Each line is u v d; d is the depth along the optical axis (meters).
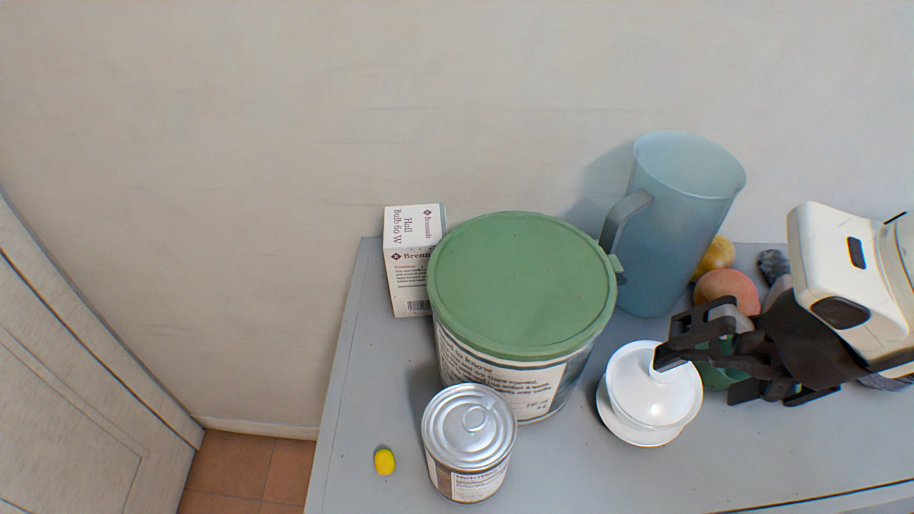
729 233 0.647
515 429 0.348
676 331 0.326
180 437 1.163
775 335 0.270
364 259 0.631
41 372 0.695
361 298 0.584
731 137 0.529
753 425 0.442
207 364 1.000
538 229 0.448
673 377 0.395
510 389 0.400
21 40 0.445
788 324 0.261
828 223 0.218
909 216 0.198
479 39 0.466
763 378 0.319
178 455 1.133
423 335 0.543
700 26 0.434
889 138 0.500
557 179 0.595
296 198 0.634
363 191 0.622
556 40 0.462
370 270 0.616
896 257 0.192
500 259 0.422
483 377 0.399
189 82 0.503
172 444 1.110
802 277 0.209
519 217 0.461
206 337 0.913
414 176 0.601
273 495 1.150
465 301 0.389
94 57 0.471
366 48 0.477
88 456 0.798
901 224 0.199
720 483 0.403
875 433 0.416
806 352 0.248
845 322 0.205
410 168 0.592
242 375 1.024
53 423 0.715
